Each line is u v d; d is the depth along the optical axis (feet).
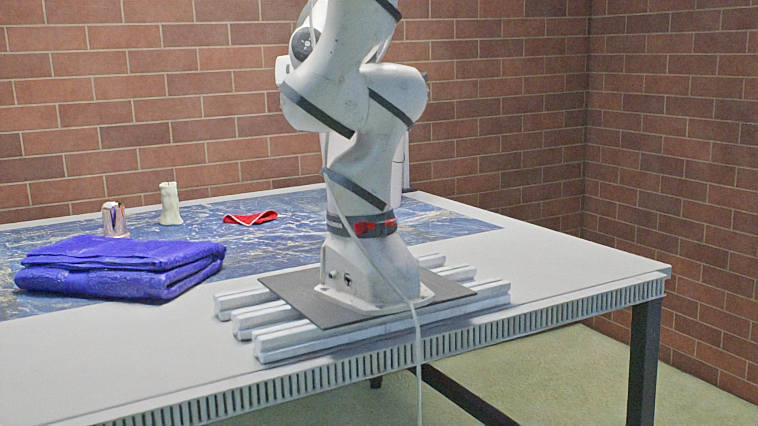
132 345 3.857
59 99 7.024
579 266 4.956
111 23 7.101
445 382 7.464
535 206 9.975
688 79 8.498
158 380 3.438
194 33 7.475
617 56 9.440
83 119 7.156
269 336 3.581
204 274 4.867
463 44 8.954
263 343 3.554
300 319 4.017
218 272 5.062
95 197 7.349
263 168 8.096
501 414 6.791
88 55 7.064
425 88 4.021
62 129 7.087
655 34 8.842
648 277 4.717
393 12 3.672
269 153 8.094
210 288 4.737
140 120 7.401
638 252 9.559
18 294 4.727
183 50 7.459
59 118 7.056
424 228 6.086
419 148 8.959
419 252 5.404
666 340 9.325
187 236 6.065
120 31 7.152
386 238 3.983
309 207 7.013
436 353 3.936
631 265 4.943
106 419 3.107
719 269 8.457
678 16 8.508
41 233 6.320
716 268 8.493
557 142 9.931
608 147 9.798
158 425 3.222
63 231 6.366
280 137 8.115
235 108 7.821
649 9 8.874
